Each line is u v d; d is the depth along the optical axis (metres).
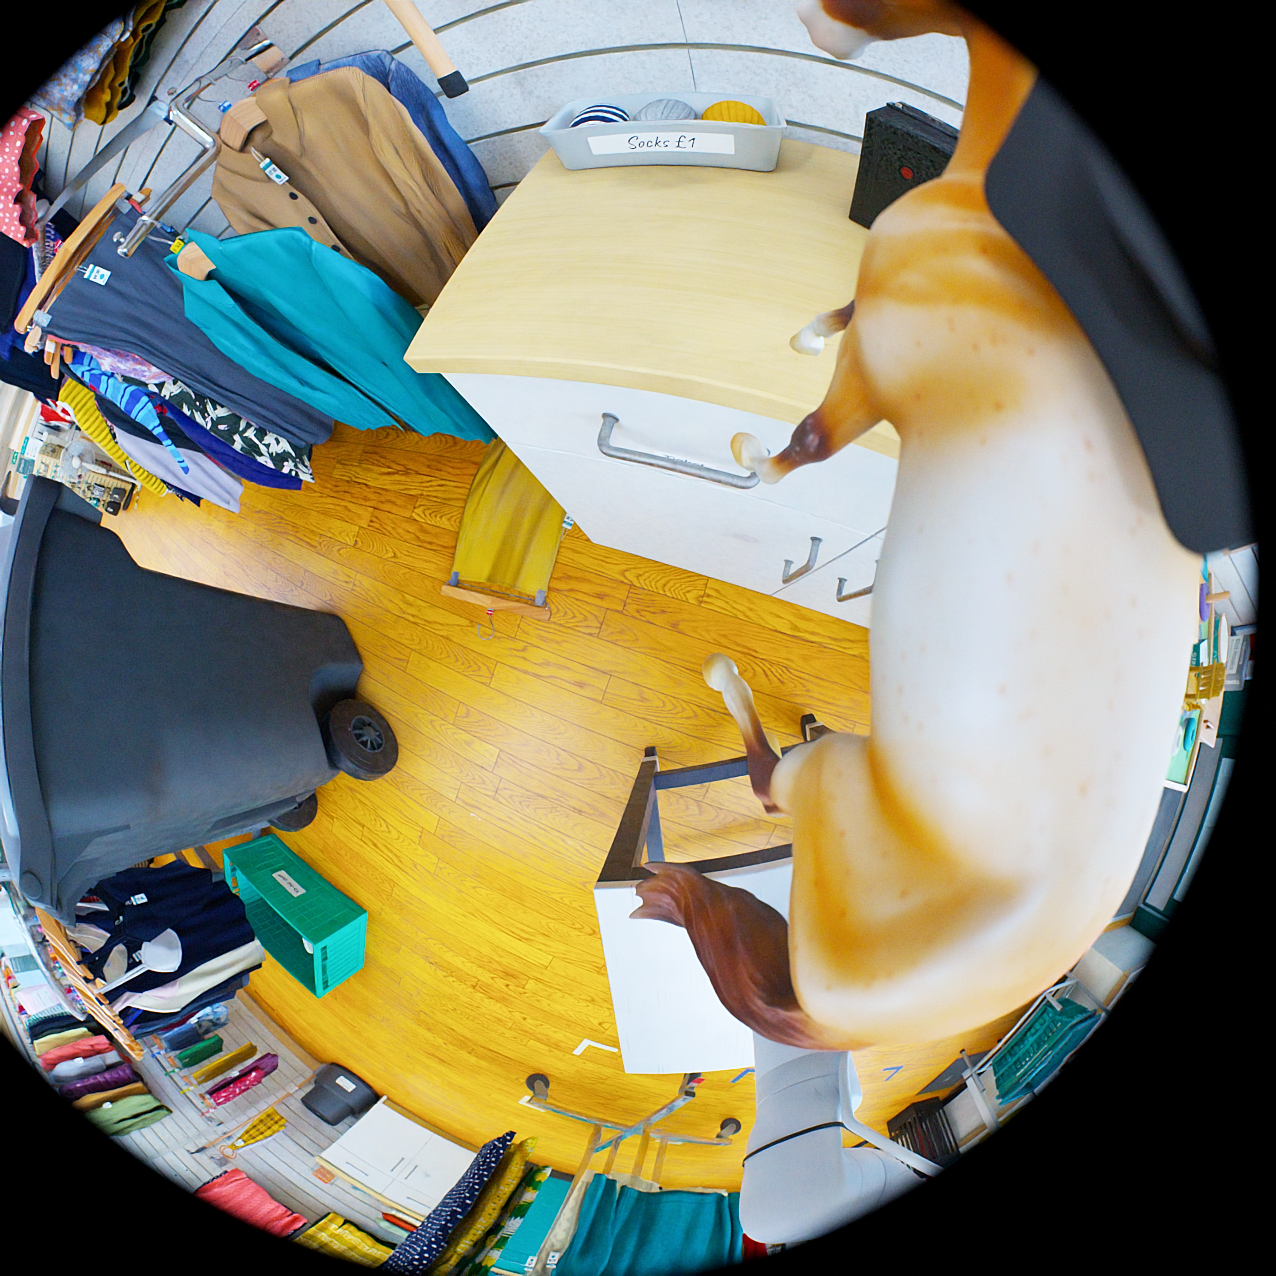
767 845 0.756
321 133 0.234
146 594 0.574
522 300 0.259
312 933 0.850
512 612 1.054
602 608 0.993
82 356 0.353
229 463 0.856
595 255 0.247
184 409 0.644
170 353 0.490
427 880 1.020
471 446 1.201
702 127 0.183
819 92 0.127
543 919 0.890
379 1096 0.865
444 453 1.232
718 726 0.856
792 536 0.416
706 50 0.132
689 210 0.229
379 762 0.982
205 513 1.821
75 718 0.301
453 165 0.344
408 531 1.226
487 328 0.264
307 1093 0.653
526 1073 0.750
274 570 1.451
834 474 0.253
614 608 0.983
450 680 1.096
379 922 1.050
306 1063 0.966
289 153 0.259
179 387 0.609
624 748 0.918
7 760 0.135
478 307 0.273
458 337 0.272
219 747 0.570
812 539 0.391
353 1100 0.731
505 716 1.028
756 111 0.167
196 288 0.316
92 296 0.265
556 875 0.907
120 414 0.635
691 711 0.883
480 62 0.198
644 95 0.210
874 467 0.217
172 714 0.502
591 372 0.241
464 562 1.127
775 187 0.207
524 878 0.932
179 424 0.675
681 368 0.211
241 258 0.268
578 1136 0.564
